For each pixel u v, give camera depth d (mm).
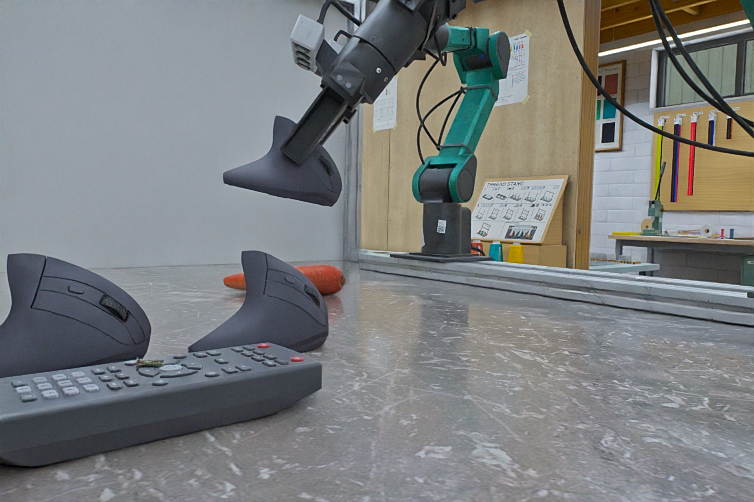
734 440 278
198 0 1094
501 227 2471
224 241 1154
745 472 243
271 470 234
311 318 439
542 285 792
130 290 750
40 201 956
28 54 933
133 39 1028
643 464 248
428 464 243
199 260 1125
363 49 550
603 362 425
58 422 232
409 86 3150
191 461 241
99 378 272
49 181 962
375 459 247
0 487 215
